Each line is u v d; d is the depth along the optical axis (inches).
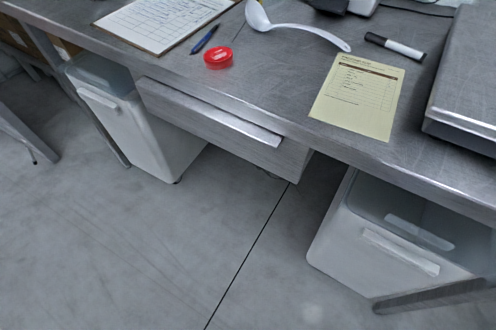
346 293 44.35
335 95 19.12
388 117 17.95
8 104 68.21
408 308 34.13
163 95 21.88
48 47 33.64
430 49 22.48
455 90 15.17
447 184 15.14
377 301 43.73
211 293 44.15
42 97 69.77
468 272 21.66
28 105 68.08
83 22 24.30
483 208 14.82
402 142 16.82
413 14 25.69
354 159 17.25
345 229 27.48
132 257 47.26
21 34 53.66
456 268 22.13
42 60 58.27
